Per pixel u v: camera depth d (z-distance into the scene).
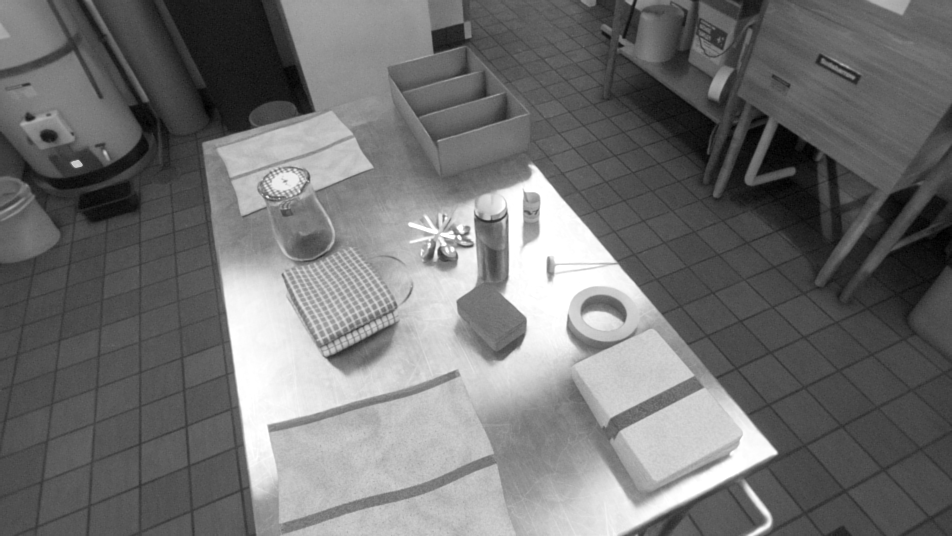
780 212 2.301
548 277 0.967
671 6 2.598
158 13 2.626
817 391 1.744
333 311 0.861
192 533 1.568
